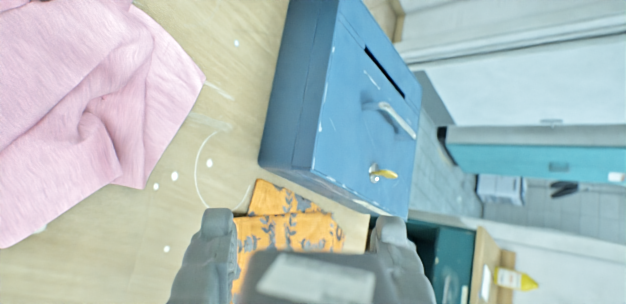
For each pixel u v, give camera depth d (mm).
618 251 1476
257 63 402
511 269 1701
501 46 2155
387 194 480
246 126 392
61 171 252
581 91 2270
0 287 229
